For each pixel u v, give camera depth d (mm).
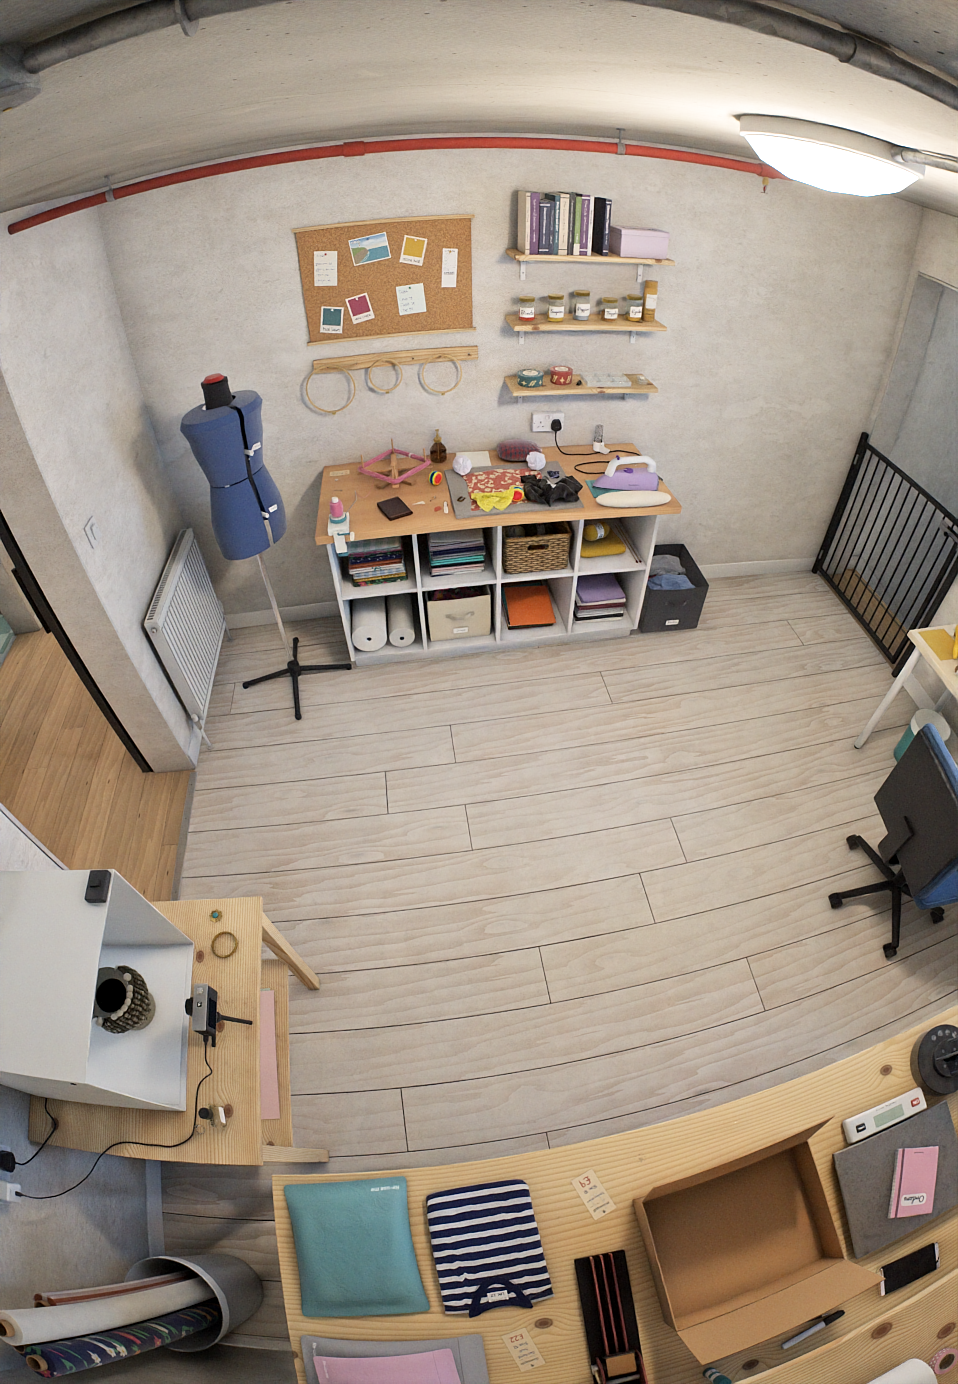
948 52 155
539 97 762
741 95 514
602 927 2087
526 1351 613
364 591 2691
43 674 3011
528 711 2823
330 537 2267
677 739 2692
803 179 718
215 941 1338
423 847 2333
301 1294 676
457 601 2850
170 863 2247
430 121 1228
